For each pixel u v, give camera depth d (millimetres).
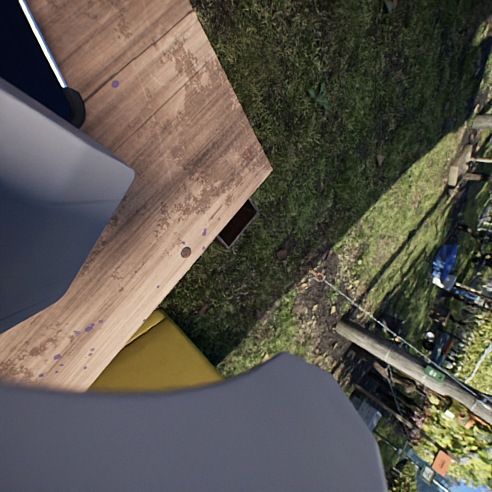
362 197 1862
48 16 188
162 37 238
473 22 2001
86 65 211
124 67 228
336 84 1260
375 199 1970
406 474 26032
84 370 302
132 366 839
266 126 1086
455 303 8843
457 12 1811
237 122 320
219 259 1155
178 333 914
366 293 2605
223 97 297
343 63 1247
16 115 50
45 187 62
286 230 1404
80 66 209
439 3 1609
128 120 244
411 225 2766
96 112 226
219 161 323
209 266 1143
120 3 211
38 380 272
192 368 801
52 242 76
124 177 84
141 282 311
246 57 907
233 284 1289
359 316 2688
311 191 1438
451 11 1732
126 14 216
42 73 173
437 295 5698
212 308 1254
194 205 321
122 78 230
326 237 1696
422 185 2580
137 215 280
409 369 1938
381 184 1991
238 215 434
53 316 260
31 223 66
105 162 72
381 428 7317
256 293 1431
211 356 1373
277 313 1648
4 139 51
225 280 1244
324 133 1328
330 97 1247
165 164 280
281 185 1259
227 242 410
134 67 232
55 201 66
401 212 2457
